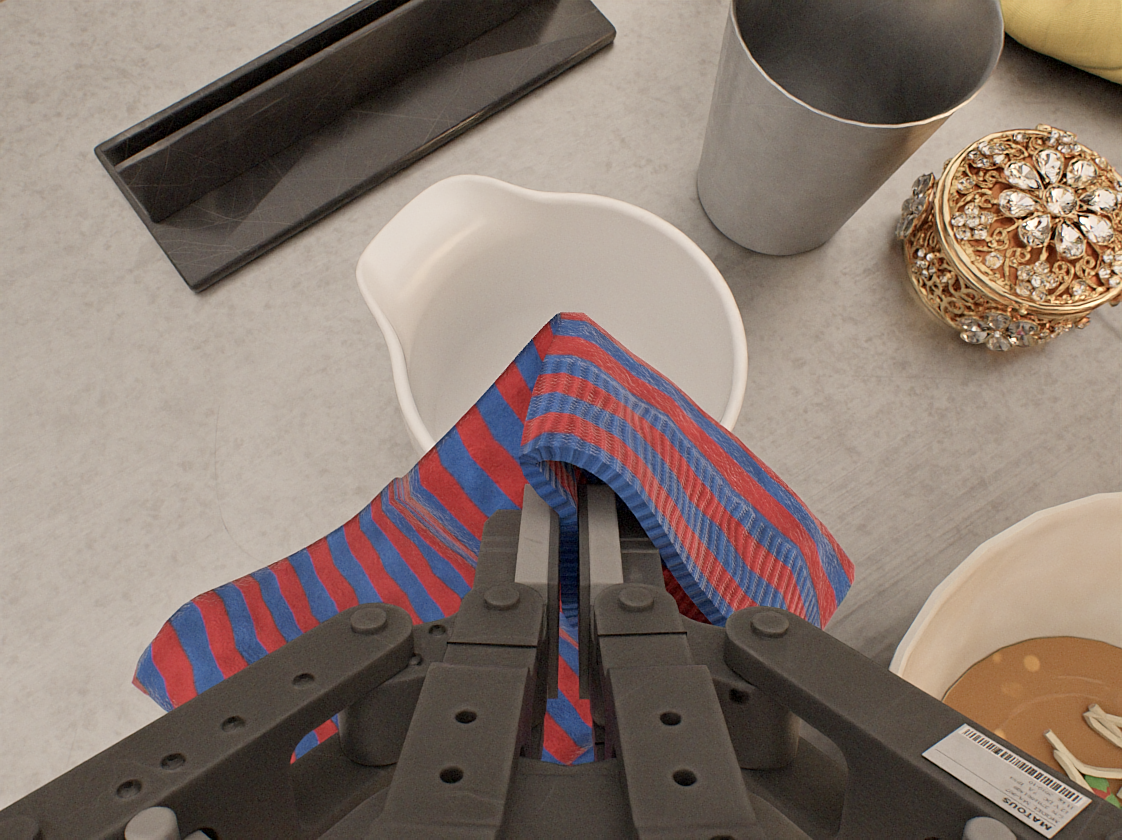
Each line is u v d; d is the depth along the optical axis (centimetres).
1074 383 29.8
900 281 30.6
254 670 12.0
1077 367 30.0
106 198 30.0
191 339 28.7
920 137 23.5
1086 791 10.1
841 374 29.5
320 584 25.2
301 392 28.4
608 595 13.6
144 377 28.3
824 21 27.8
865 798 11.2
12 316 28.7
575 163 31.3
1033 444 29.1
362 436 28.1
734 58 23.7
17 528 26.7
